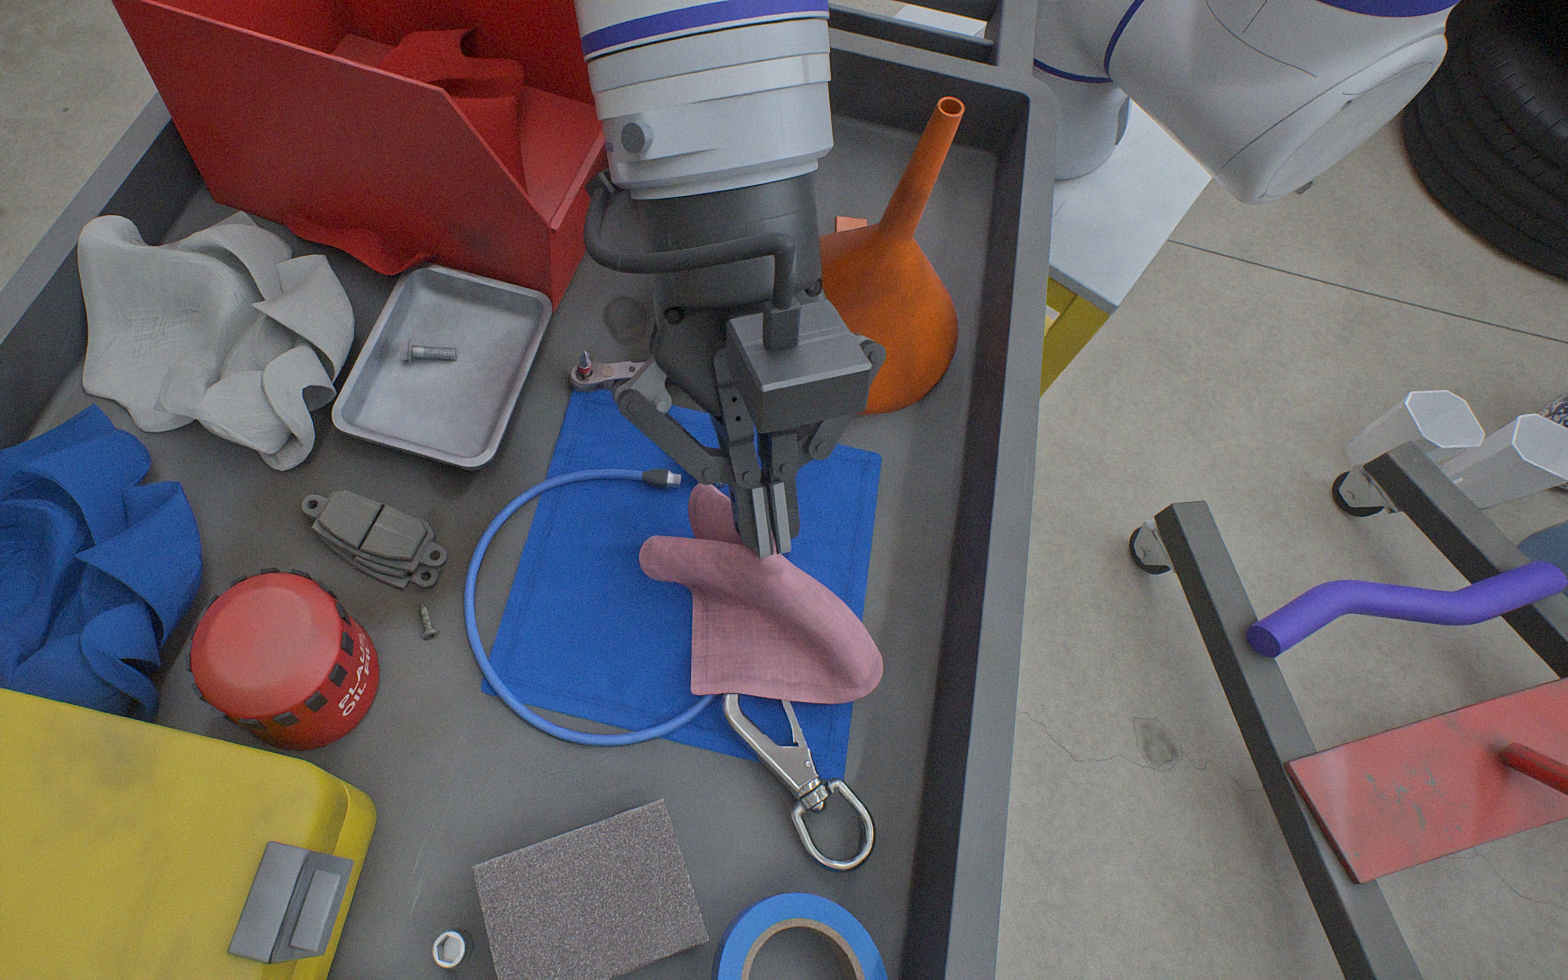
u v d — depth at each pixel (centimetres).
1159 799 123.2
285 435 53.7
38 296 53.4
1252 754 116.1
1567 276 169.4
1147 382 156.2
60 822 35.3
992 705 44.5
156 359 58.3
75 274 55.8
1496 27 171.5
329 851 38.8
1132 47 74.5
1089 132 88.8
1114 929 115.3
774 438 40.6
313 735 45.6
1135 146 95.9
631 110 33.8
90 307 57.1
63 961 33.1
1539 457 142.7
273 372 52.5
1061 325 91.8
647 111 32.7
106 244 55.2
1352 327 164.3
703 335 38.7
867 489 56.8
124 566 47.4
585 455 56.9
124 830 35.3
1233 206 177.3
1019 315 56.2
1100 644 133.3
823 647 47.1
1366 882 105.6
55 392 56.7
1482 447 143.4
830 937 42.8
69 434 55.6
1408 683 132.8
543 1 64.6
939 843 43.9
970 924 39.8
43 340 54.7
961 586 51.6
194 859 34.9
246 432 51.9
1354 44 62.7
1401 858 106.0
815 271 37.2
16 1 187.5
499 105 63.7
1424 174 180.0
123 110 174.6
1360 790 109.4
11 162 166.9
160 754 36.7
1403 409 139.8
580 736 48.4
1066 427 151.0
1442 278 170.9
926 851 45.4
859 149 71.1
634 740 48.4
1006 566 48.1
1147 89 75.2
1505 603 118.8
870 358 40.0
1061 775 124.1
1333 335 163.2
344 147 54.6
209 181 63.1
